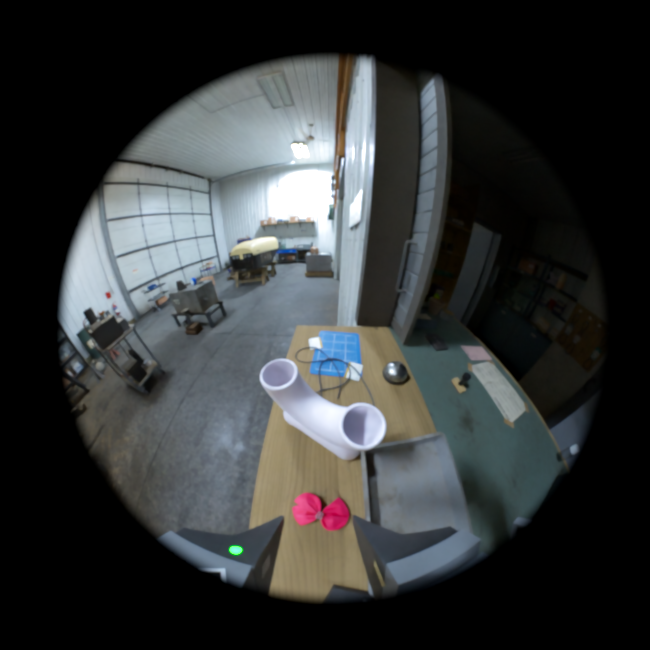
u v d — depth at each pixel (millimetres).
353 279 906
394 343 590
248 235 6664
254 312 2668
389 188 345
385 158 277
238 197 5237
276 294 3462
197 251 4693
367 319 669
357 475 215
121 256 1319
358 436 189
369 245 474
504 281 1577
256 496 156
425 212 342
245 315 2563
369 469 222
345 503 165
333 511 145
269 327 2258
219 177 3944
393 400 373
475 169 675
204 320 2371
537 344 913
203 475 535
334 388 408
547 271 755
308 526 121
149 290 2275
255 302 3063
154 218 2028
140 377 818
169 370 1268
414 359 510
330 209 5479
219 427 915
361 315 655
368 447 131
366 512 130
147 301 2630
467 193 794
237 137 1778
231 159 2889
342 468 229
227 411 1062
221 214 5585
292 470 218
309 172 4889
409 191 344
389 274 540
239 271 3948
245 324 2304
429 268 376
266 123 1555
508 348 1445
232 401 1160
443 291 1552
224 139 1636
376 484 193
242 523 343
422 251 401
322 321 2463
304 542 92
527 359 1064
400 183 330
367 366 483
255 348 1830
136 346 1448
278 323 2365
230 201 5278
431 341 582
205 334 2000
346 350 544
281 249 6751
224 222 5944
